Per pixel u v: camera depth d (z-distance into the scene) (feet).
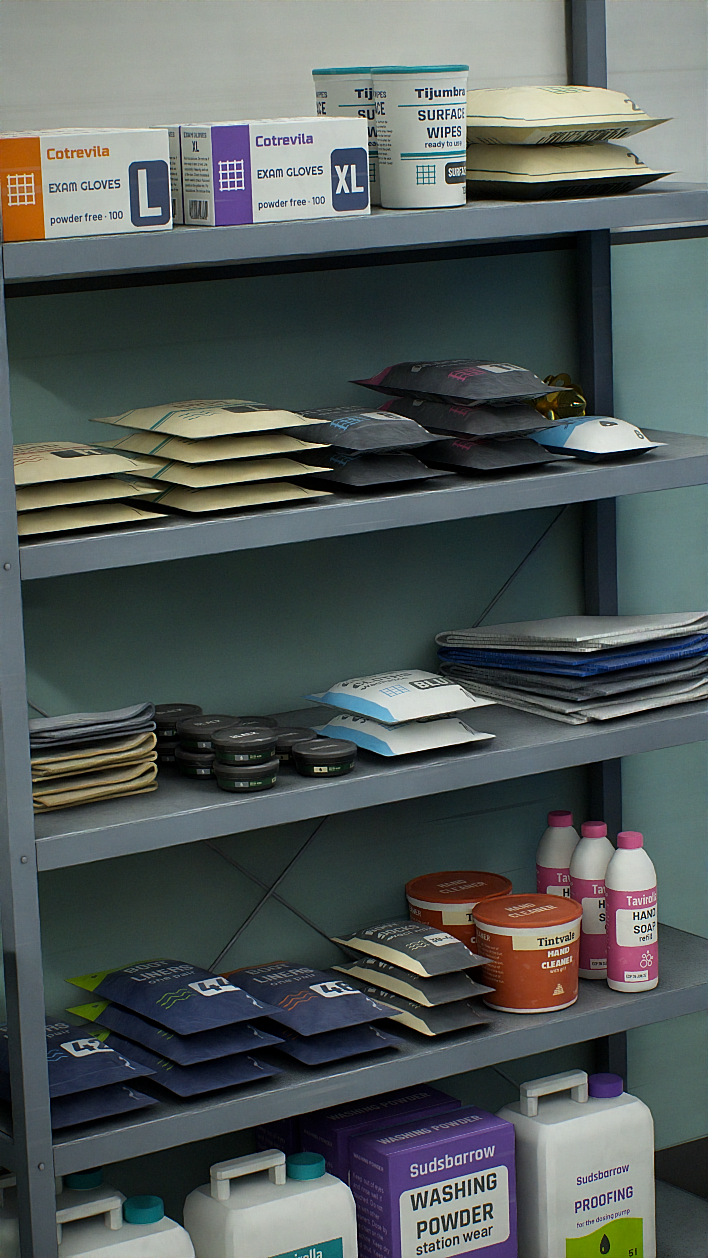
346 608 14.605
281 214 12.577
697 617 14.299
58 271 11.997
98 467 12.361
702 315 15.542
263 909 14.578
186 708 13.527
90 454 12.459
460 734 13.506
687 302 15.479
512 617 15.147
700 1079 16.226
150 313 13.816
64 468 12.302
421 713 13.346
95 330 13.677
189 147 12.492
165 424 12.760
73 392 13.658
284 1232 13.270
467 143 14.630
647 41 15.128
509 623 14.826
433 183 13.008
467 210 13.008
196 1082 13.013
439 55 14.477
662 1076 16.079
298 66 14.067
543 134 13.386
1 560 12.023
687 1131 16.226
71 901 14.002
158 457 12.937
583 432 13.816
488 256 14.779
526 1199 14.172
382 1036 13.559
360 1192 13.775
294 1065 13.383
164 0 13.648
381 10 14.269
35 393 13.557
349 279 14.367
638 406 15.398
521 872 15.390
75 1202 12.952
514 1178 13.913
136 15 13.582
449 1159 13.707
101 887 14.078
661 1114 16.111
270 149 12.508
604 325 14.990
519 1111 14.249
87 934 14.071
